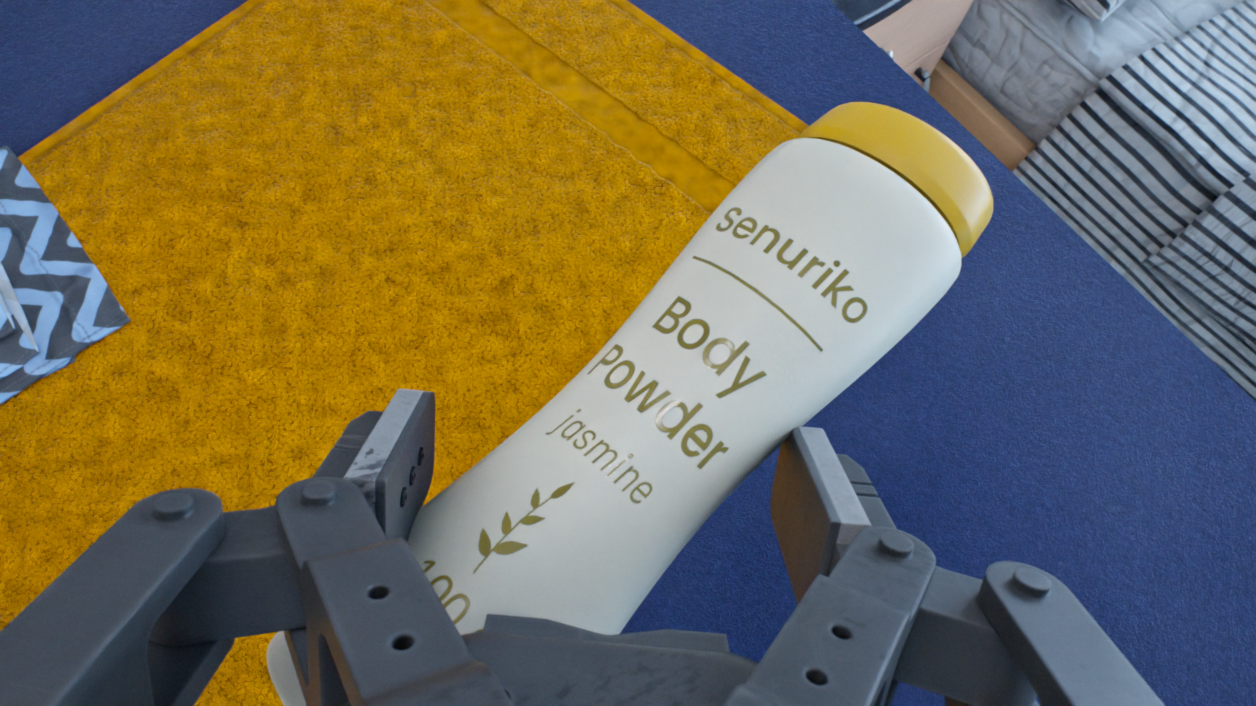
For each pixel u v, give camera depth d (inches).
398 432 5.56
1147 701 3.83
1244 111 36.75
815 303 6.15
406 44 17.97
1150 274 41.00
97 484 13.93
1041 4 40.51
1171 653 13.81
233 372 14.83
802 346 6.10
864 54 18.67
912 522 14.48
